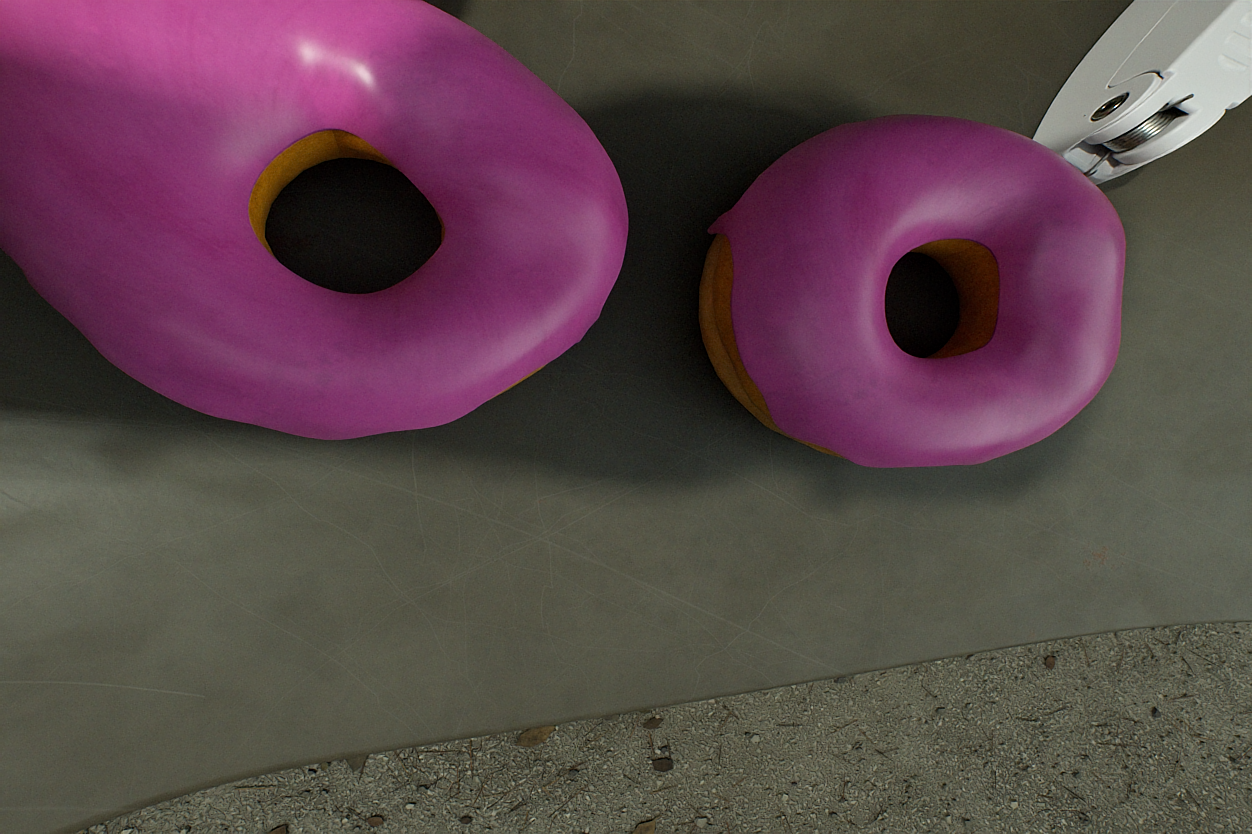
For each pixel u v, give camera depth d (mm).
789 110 177
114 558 142
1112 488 205
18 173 107
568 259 129
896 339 186
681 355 171
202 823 1014
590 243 131
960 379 149
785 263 138
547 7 161
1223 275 213
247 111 116
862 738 1277
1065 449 200
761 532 177
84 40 108
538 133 125
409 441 155
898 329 186
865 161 142
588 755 1149
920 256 187
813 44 178
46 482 139
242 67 113
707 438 173
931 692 1312
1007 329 157
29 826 141
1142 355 207
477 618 160
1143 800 1420
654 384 169
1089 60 194
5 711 139
